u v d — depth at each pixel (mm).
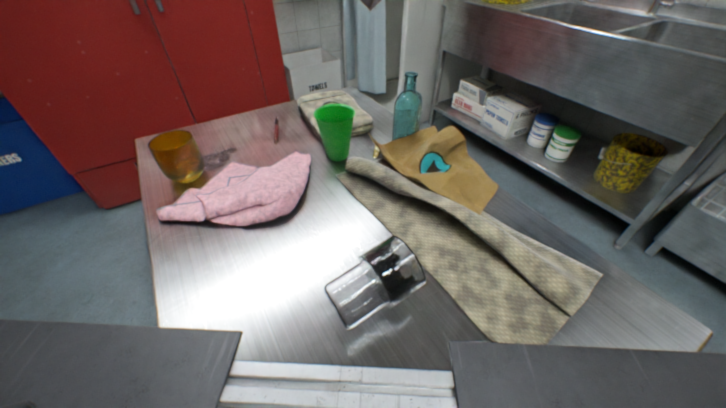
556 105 2188
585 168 1796
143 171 649
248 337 391
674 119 1220
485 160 2198
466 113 2288
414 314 415
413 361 370
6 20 1190
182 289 442
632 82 1291
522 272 444
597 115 1991
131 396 302
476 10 1775
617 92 1347
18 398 301
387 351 379
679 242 1429
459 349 336
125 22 1373
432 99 2389
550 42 1506
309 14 2452
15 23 1206
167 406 296
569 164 1825
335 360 371
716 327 1298
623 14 1626
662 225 1732
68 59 1344
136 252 1584
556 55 1504
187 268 469
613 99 1369
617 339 390
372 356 375
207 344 339
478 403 298
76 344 339
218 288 443
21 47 1251
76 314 1335
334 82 2507
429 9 1996
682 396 303
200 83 1670
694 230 1366
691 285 1447
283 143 731
